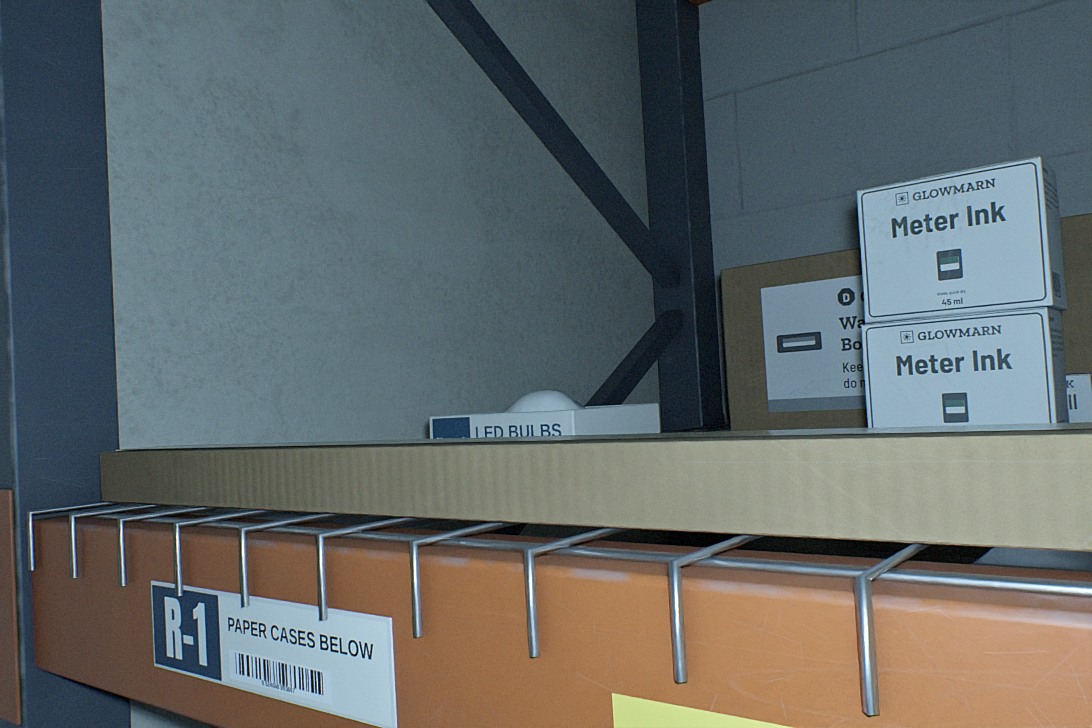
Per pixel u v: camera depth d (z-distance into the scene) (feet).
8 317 2.024
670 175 4.680
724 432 1.260
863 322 2.833
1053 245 1.892
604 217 4.554
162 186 2.669
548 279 4.147
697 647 0.973
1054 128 3.866
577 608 1.072
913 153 4.228
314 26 3.161
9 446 2.017
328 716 1.365
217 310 2.787
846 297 2.868
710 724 0.962
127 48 2.611
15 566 2.000
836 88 4.452
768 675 0.922
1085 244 2.442
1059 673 0.759
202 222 2.766
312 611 1.379
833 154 4.464
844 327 2.873
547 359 4.101
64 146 2.144
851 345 2.859
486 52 3.566
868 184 4.359
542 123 3.838
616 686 1.039
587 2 4.560
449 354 3.594
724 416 4.779
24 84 2.081
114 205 2.550
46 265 2.093
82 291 2.155
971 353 1.926
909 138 4.238
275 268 2.966
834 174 4.462
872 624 0.842
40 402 2.063
